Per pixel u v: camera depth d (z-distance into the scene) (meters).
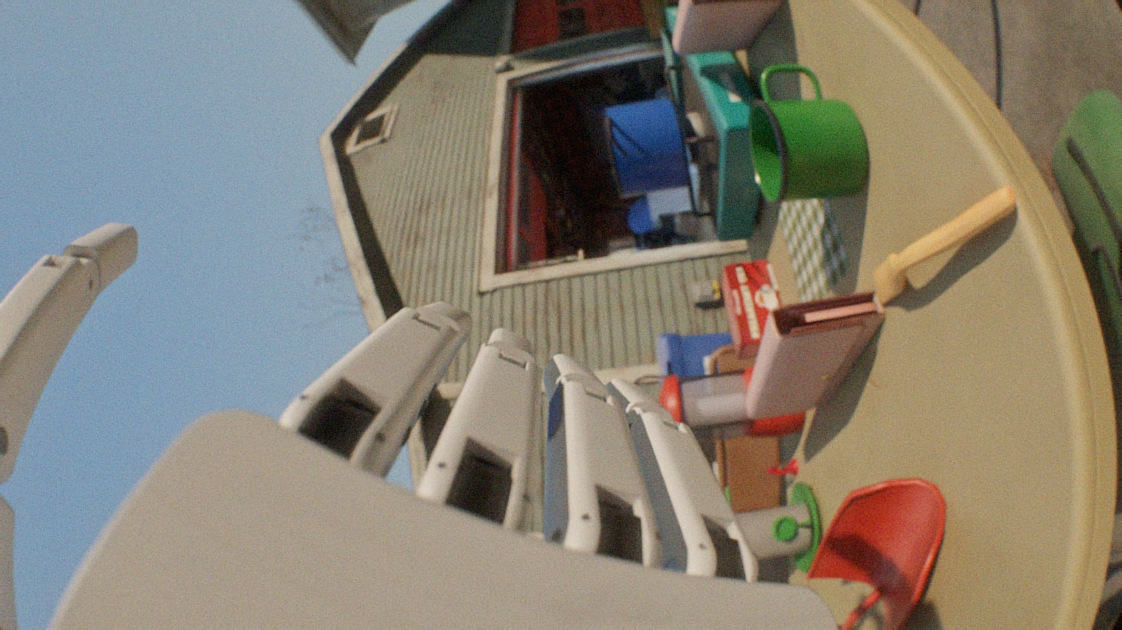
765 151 0.315
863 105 0.214
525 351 0.100
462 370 2.962
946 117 0.127
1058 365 0.069
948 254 0.157
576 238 9.510
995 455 0.110
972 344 0.140
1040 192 0.087
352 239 3.506
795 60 0.303
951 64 0.126
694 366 1.926
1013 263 0.100
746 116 0.415
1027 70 0.270
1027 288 0.091
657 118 0.540
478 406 0.064
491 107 3.892
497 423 0.062
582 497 0.054
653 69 5.554
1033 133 0.327
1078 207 0.182
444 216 3.568
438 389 2.935
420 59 4.950
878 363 0.265
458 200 3.580
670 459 0.075
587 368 0.119
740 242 2.656
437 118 4.186
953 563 0.125
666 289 2.728
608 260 2.902
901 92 0.161
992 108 0.109
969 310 0.141
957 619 0.098
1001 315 0.113
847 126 0.226
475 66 4.416
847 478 0.323
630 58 3.794
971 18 0.366
